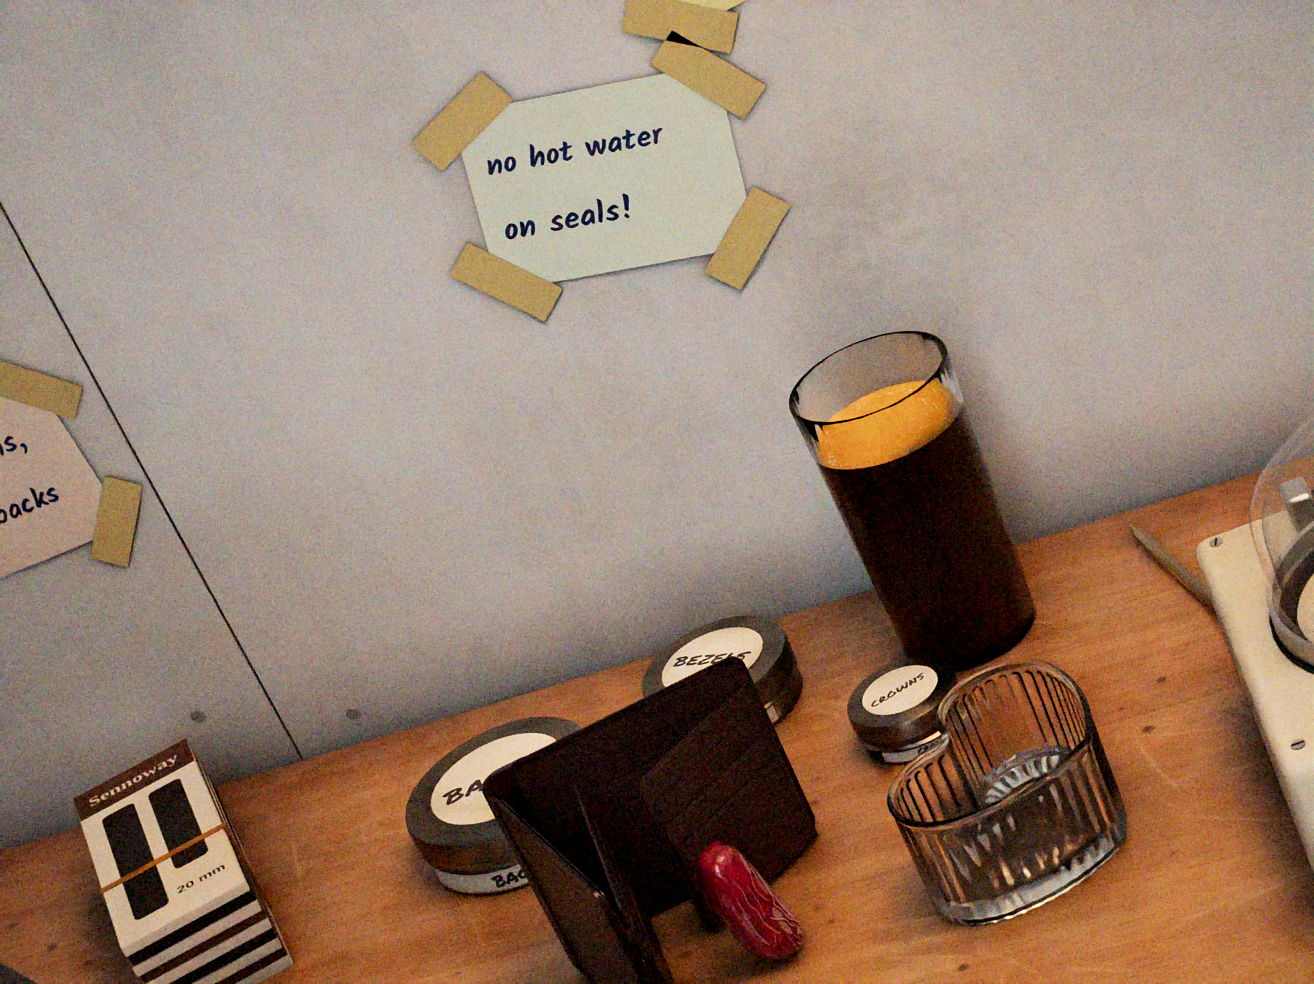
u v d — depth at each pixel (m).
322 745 1.404
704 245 1.256
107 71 1.236
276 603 1.365
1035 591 1.269
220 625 1.374
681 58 1.214
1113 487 1.303
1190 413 1.282
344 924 1.258
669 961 1.144
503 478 1.323
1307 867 1.040
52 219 1.273
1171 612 1.214
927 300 1.263
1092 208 1.236
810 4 1.200
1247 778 1.098
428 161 1.247
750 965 1.121
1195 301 1.254
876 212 1.244
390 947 1.229
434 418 1.310
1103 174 1.228
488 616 1.360
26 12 1.225
